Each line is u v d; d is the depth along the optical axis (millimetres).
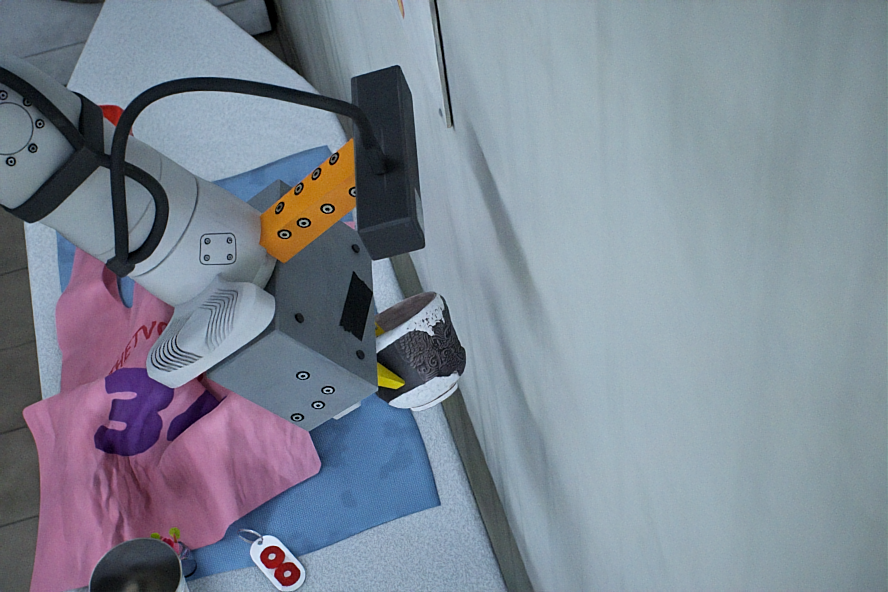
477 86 723
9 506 2312
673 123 400
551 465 858
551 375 756
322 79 2166
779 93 313
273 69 1613
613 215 506
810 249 322
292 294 777
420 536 1181
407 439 1246
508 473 1121
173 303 767
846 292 307
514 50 599
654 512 586
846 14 267
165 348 752
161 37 1677
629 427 587
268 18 3024
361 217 695
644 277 486
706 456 472
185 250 738
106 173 699
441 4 763
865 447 323
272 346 758
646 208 457
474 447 1364
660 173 428
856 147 280
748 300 378
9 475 2354
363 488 1217
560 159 570
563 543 908
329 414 814
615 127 466
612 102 461
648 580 645
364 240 695
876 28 256
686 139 392
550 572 1028
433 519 1190
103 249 727
